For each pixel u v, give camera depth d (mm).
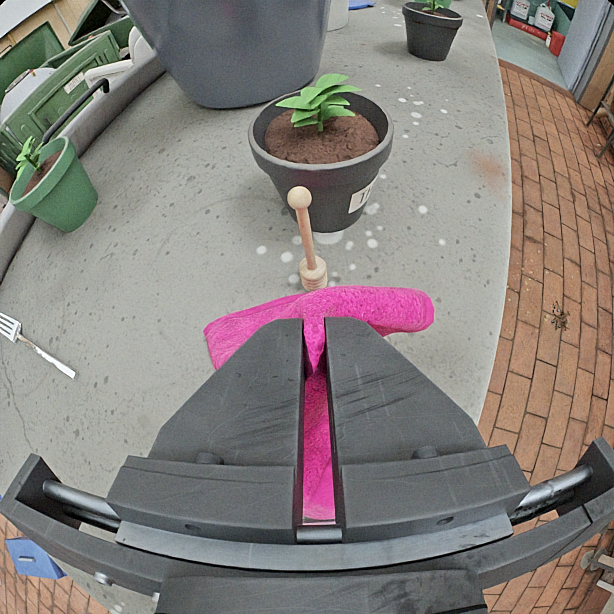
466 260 246
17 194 240
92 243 298
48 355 247
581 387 876
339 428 67
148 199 308
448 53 390
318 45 293
